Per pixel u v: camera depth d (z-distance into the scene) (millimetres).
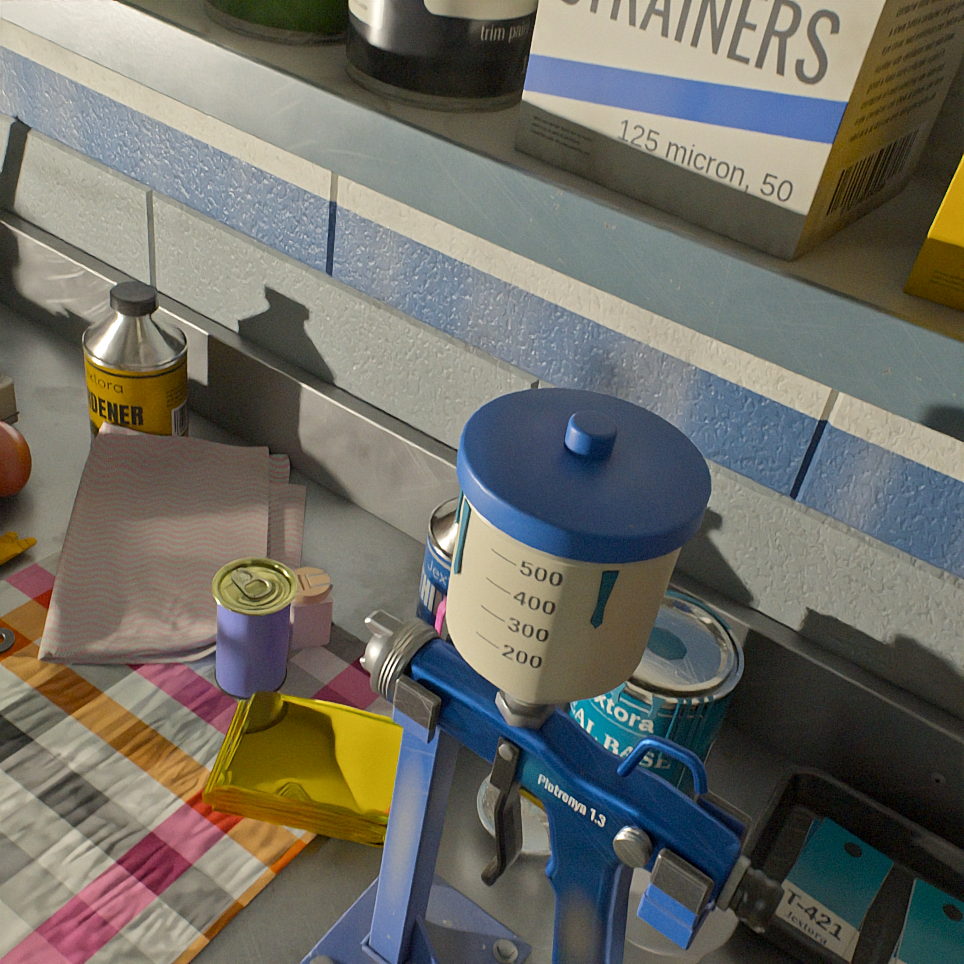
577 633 450
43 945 684
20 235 1176
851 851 808
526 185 559
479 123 640
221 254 1048
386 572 985
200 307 1098
